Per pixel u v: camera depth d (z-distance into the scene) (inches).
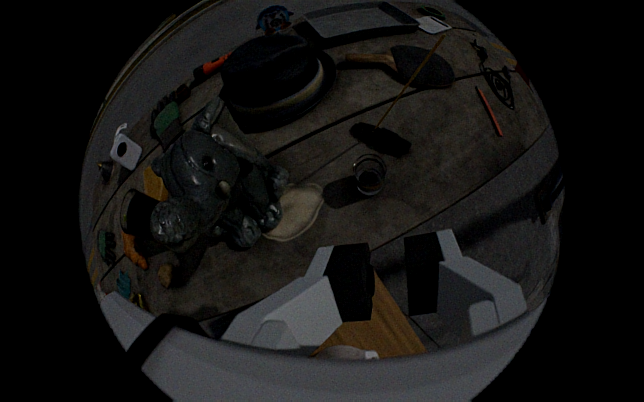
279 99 17.18
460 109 16.15
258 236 15.41
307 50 15.29
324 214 15.88
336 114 17.62
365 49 19.19
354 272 2.27
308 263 15.26
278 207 15.42
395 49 18.08
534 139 14.12
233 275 15.84
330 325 2.41
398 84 17.56
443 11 20.84
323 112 17.85
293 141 17.71
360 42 19.59
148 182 18.20
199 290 15.97
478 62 17.22
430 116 16.39
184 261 16.77
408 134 16.31
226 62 15.86
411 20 18.71
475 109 15.94
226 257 16.25
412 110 16.74
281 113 18.33
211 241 16.75
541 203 37.83
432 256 2.11
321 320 2.31
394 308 19.29
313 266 2.54
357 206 15.65
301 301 2.11
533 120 14.49
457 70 17.21
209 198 8.62
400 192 15.41
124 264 18.13
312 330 2.23
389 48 18.88
